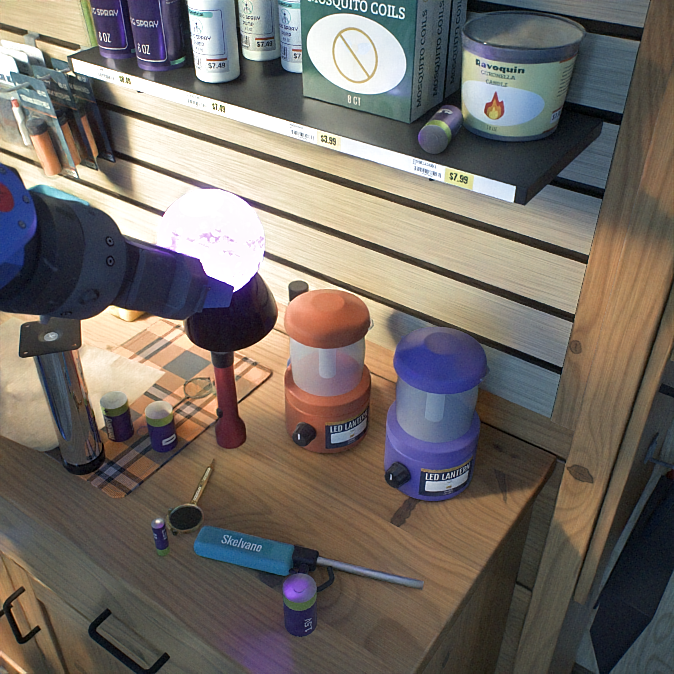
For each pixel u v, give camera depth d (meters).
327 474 0.973
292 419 0.992
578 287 0.838
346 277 1.039
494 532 0.902
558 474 1.020
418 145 0.685
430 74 0.724
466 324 0.957
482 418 1.051
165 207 1.196
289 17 0.793
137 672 0.889
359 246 0.997
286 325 0.920
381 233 0.964
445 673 0.974
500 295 0.906
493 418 1.039
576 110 0.757
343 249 1.017
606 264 0.799
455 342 0.861
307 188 1.000
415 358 0.849
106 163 1.229
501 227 0.857
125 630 0.955
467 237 0.891
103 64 0.853
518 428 1.021
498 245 0.872
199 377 1.110
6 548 1.083
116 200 1.263
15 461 0.989
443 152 0.673
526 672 1.162
